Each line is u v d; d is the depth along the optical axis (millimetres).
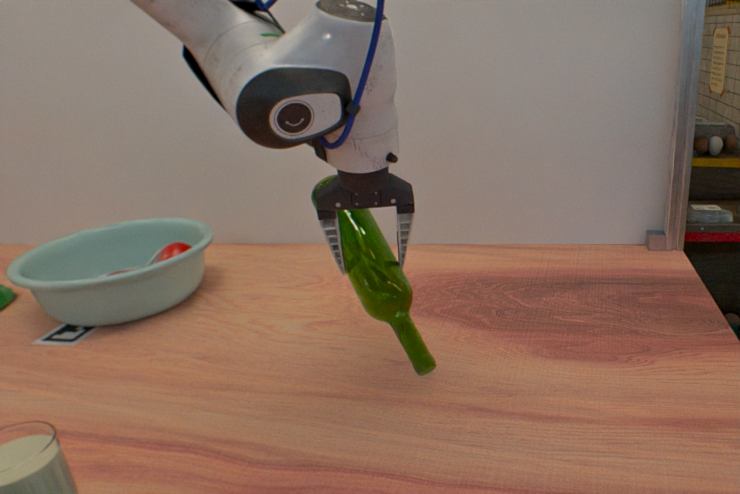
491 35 1072
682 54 1079
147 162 1096
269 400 686
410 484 572
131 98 1044
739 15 1921
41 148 1060
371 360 788
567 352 834
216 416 648
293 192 1152
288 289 986
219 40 510
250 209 1157
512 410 700
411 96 1102
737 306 1738
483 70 1096
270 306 922
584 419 689
